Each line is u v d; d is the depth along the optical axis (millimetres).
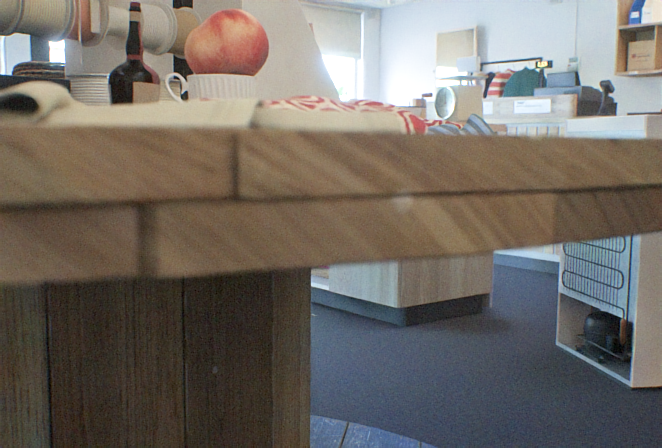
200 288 852
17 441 767
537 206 375
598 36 6560
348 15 8354
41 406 768
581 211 399
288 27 1396
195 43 880
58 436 777
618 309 2481
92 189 273
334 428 1924
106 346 794
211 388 877
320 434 1884
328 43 8219
